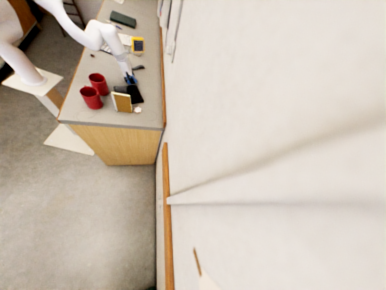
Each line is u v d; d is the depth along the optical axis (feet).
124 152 3.714
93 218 3.856
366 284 0.221
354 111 0.239
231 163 0.579
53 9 1.649
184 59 1.389
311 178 0.248
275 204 0.379
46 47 5.823
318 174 0.238
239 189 0.437
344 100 0.252
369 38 0.225
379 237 0.210
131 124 2.461
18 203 3.463
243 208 0.501
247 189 0.402
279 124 0.374
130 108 2.452
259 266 0.425
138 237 4.029
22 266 3.049
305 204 0.308
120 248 3.775
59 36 6.341
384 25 0.211
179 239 1.387
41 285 3.025
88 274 3.348
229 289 0.568
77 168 4.257
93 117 2.266
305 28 0.318
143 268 3.760
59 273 3.193
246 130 0.497
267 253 0.399
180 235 1.354
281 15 0.377
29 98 4.671
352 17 0.244
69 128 4.228
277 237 0.370
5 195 3.444
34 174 3.826
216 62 0.731
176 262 1.486
